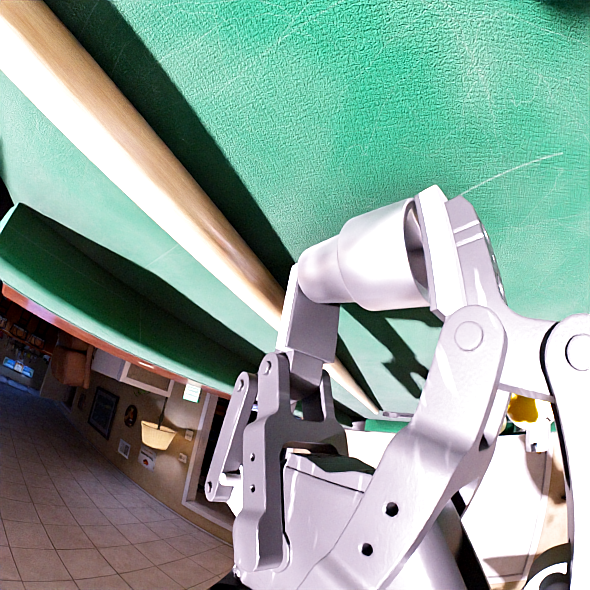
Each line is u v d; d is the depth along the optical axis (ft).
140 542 4.251
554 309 0.291
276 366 0.266
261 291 0.352
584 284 0.217
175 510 6.953
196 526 6.350
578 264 0.197
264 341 0.726
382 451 5.737
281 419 0.230
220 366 0.775
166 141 0.200
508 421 1.866
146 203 0.204
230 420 0.307
